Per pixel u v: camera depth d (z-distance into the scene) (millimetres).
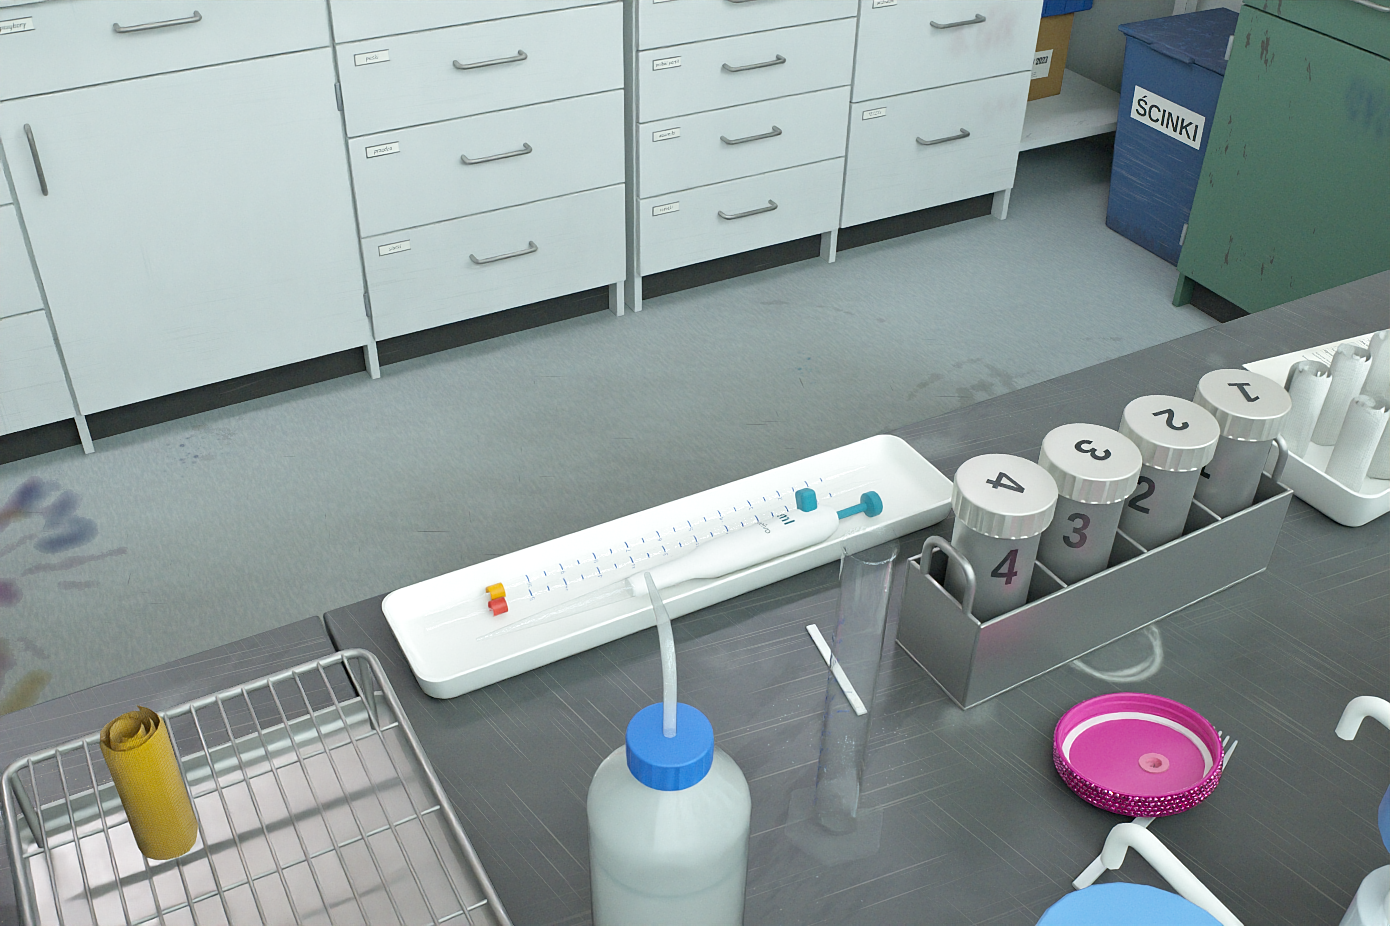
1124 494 769
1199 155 3025
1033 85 3532
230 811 722
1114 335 2941
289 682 806
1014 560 756
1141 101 3129
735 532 887
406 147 2480
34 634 2110
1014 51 3090
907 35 2913
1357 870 705
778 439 2591
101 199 2252
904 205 3181
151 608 2167
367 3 2299
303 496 2417
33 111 2121
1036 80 3528
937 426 1043
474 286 2716
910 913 682
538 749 768
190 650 2090
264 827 639
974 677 781
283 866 624
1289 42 2561
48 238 2242
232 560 2269
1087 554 797
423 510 2391
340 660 736
